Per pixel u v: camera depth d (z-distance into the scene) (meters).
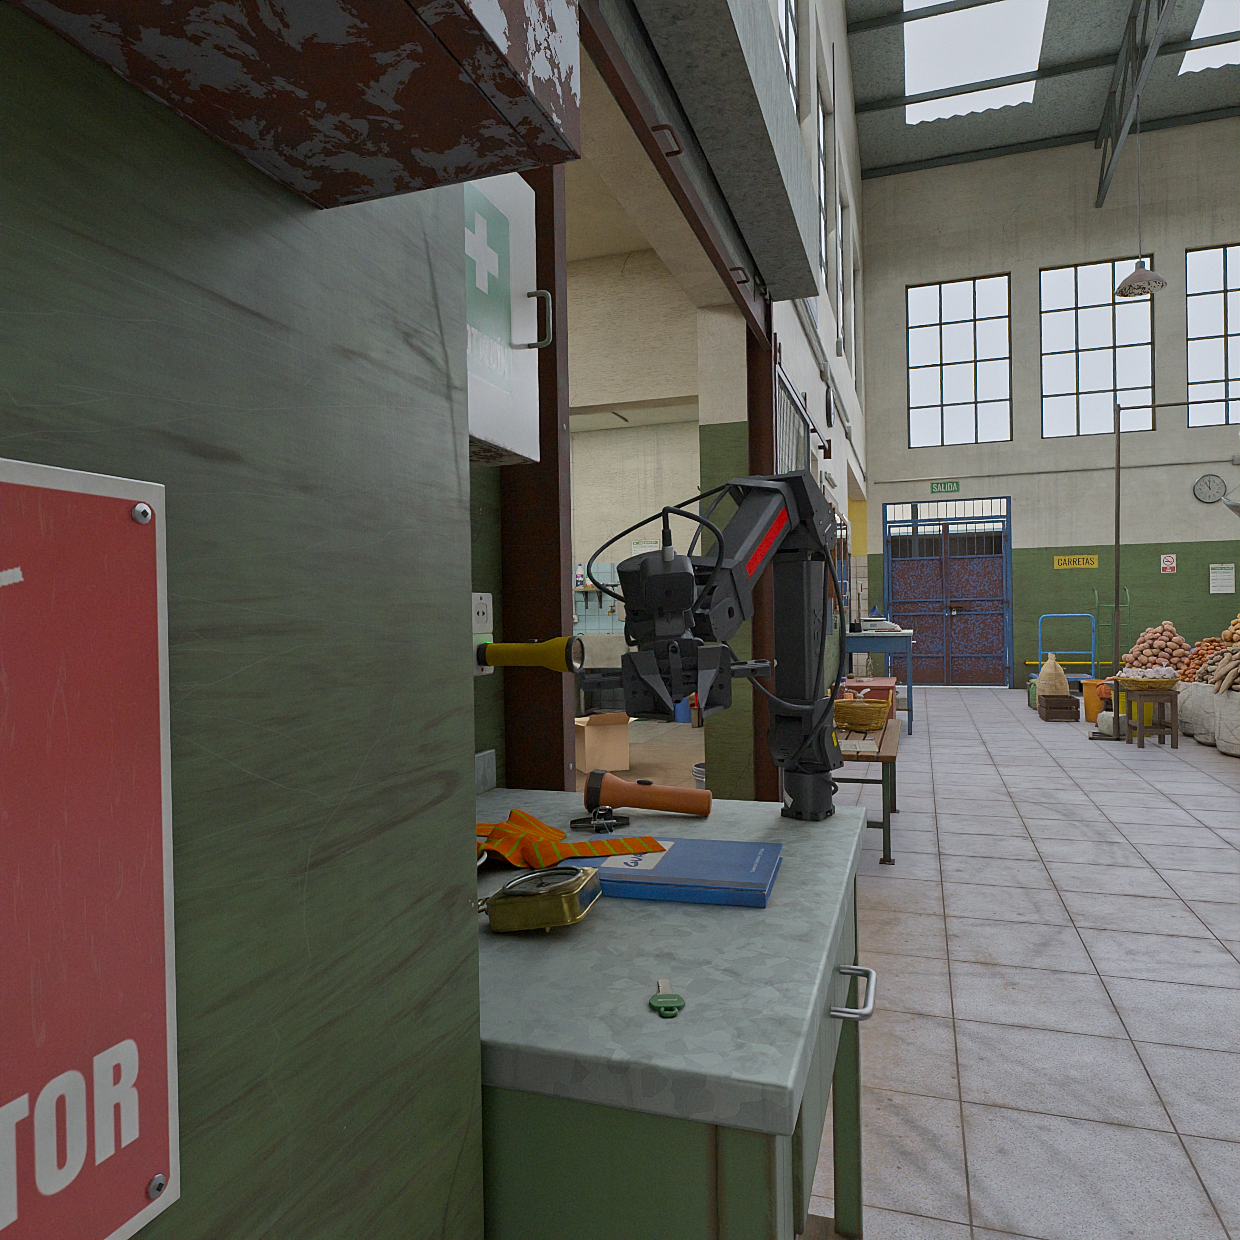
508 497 1.432
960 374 11.669
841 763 1.130
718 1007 0.590
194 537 0.312
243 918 0.332
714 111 2.208
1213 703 6.425
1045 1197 1.562
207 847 0.315
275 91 0.294
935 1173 1.634
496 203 1.120
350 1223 0.390
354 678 0.399
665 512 0.783
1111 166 10.220
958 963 2.601
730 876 0.830
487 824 1.099
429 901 0.457
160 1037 0.289
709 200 2.595
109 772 0.272
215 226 0.323
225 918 0.323
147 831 0.286
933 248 11.666
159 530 0.292
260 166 0.343
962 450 11.583
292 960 0.357
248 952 0.334
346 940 0.391
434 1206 0.457
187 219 0.311
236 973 0.328
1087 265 11.154
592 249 4.711
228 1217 0.322
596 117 2.225
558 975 0.648
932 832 4.136
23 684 0.247
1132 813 4.445
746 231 2.905
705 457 3.620
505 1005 0.599
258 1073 0.338
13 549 0.245
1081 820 4.318
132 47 0.270
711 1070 0.509
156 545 0.291
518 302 1.179
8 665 0.243
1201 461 10.692
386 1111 0.418
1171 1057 2.038
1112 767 5.726
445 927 0.472
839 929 0.778
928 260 11.688
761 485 1.057
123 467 0.284
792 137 2.774
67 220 0.267
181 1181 0.302
